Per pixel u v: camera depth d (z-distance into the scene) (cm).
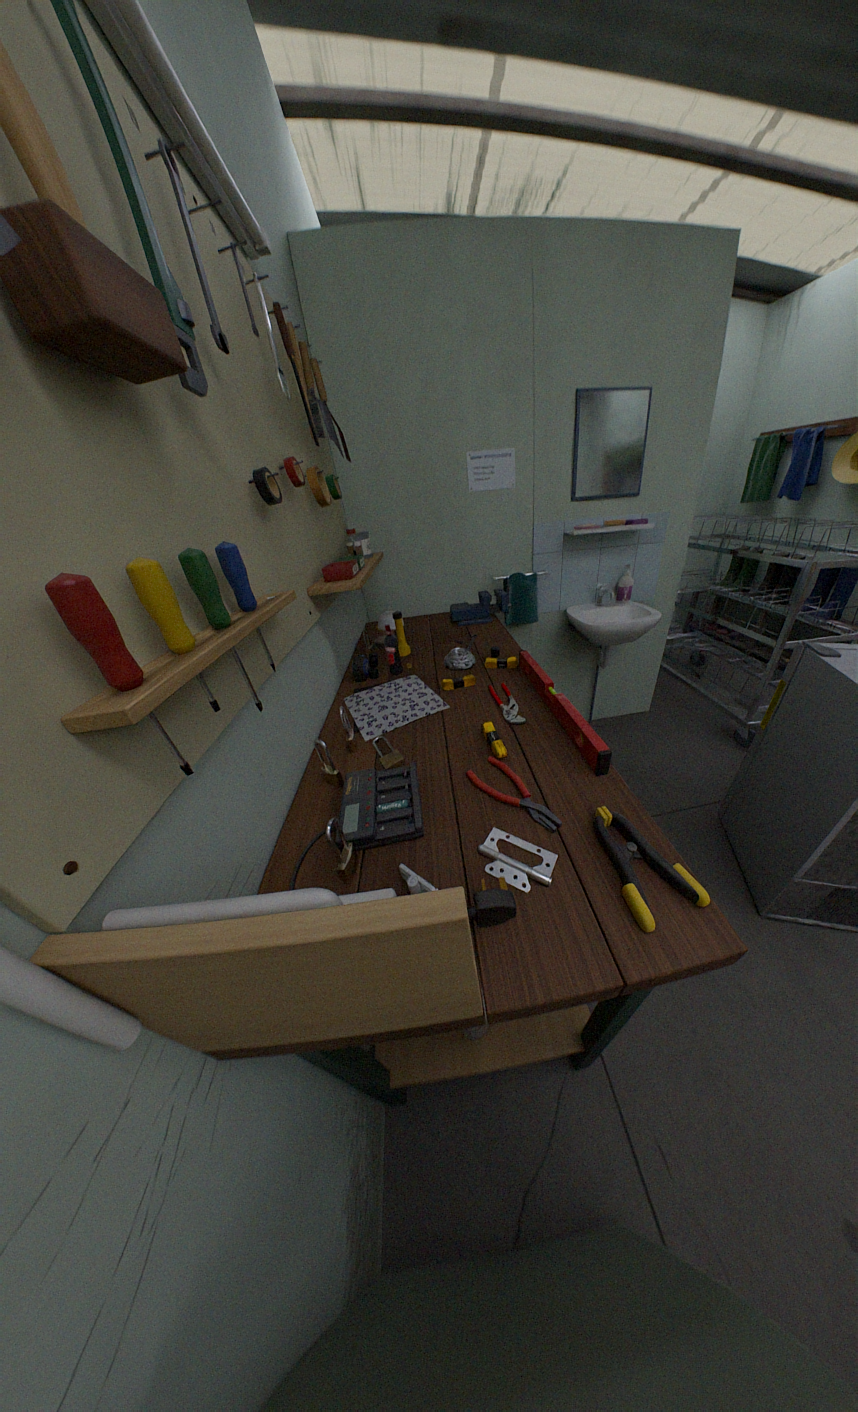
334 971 20.6
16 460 19.2
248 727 47.5
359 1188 52.2
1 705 17.6
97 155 25.1
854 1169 55.1
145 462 30.9
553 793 52.6
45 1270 15.0
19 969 15.4
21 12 20.6
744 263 173.7
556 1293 33.5
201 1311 21.9
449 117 99.8
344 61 86.6
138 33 29.1
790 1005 80.2
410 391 115.6
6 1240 13.9
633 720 201.4
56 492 21.9
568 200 141.2
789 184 116.9
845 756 74.8
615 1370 21.2
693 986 88.1
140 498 30.1
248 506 51.8
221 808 39.0
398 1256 53.7
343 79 91.2
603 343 113.7
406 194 138.5
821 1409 16.7
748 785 115.8
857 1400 16.8
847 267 155.3
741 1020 79.7
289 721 61.1
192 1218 23.1
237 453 49.7
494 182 132.0
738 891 108.9
